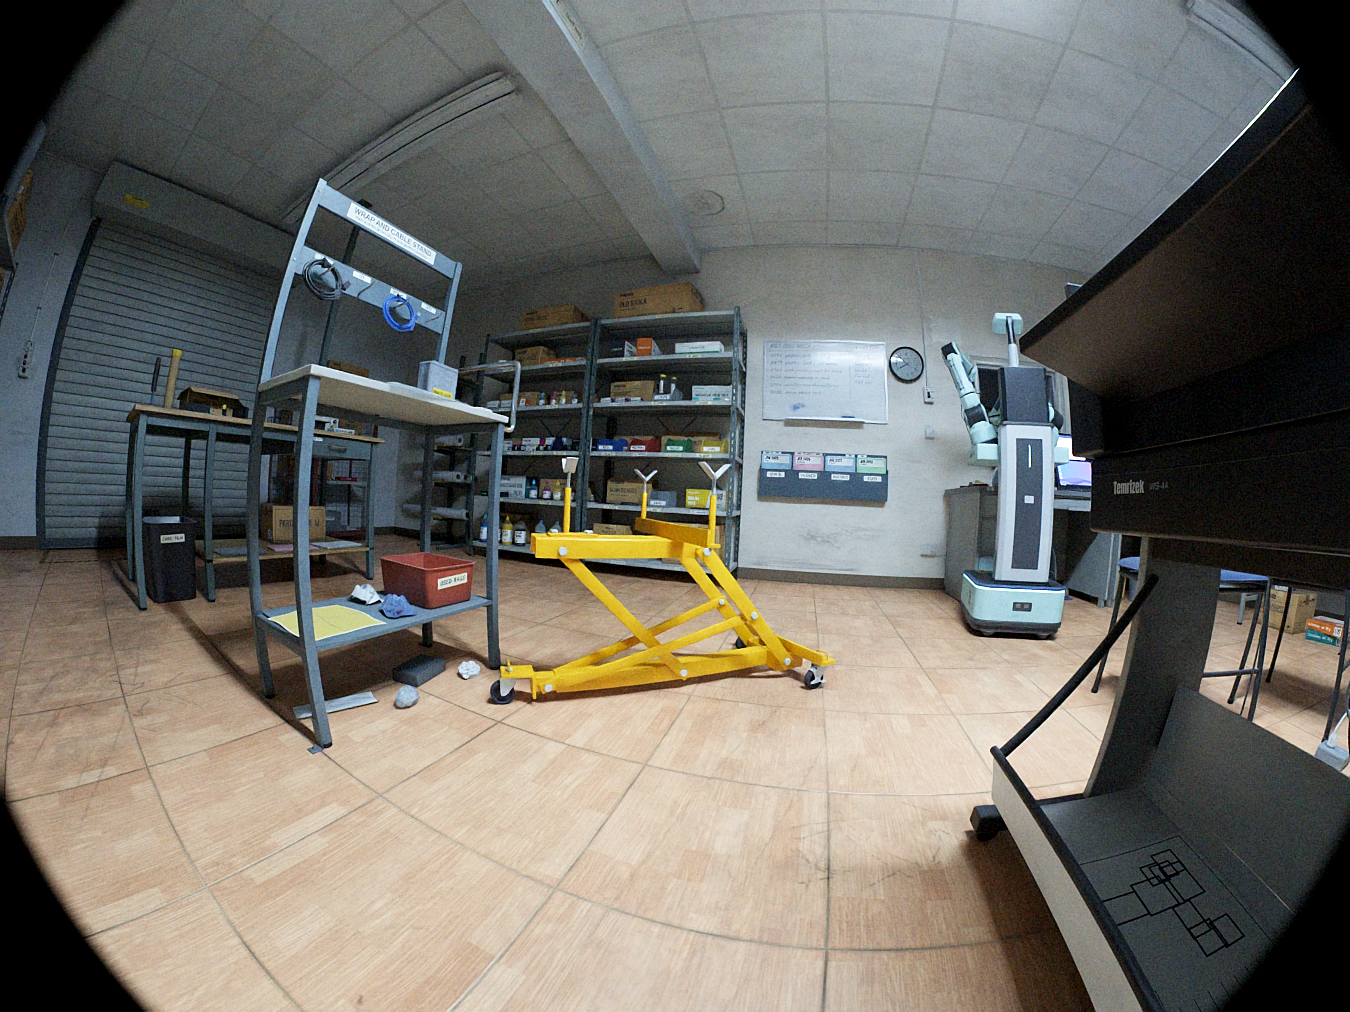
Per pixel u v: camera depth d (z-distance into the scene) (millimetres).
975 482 2328
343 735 715
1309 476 106
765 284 3289
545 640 1623
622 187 2305
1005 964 241
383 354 4007
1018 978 209
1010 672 1257
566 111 1623
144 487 1587
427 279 3770
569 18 1112
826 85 1546
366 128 1603
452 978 259
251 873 263
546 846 555
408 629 1502
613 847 576
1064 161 1484
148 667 563
